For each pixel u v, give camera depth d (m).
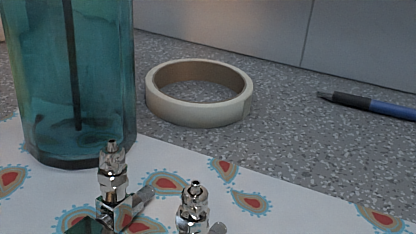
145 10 0.473
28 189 0.249
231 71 0.370
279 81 0.399
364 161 0.298
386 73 0.394
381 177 0.283
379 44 0.385
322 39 0.404
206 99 0.359
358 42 0.392
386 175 0.286
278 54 0.430
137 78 0.383
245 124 0.328
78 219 0.231
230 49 0.450
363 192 0.269
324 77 0.413
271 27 0.420
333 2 0.385
